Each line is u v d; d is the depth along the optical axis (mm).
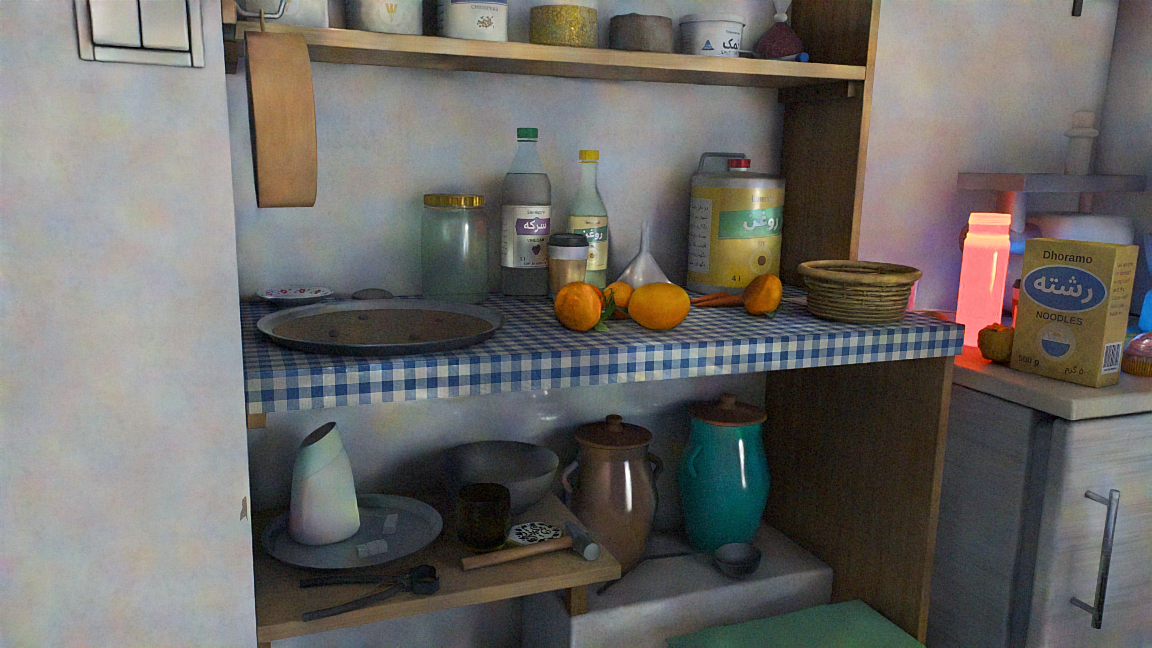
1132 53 1844
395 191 1382
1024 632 1292
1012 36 1780
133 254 678
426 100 1373
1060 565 1229
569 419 1573
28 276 656
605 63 1240
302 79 898
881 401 1411
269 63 892
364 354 983
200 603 748
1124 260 1213
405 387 972
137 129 664
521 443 1502
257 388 914
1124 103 1864
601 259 1420
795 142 1587
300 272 1352
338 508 1272
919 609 1359
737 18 1395
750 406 1606
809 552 1604
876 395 1421
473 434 1510
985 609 1341
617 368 1067
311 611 1076
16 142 637
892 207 1752
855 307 1237
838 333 1183
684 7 1504
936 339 1250
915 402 1341
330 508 1265
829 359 1186
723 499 1522
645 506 1466
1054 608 1241
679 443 1671
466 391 1000
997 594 1318
